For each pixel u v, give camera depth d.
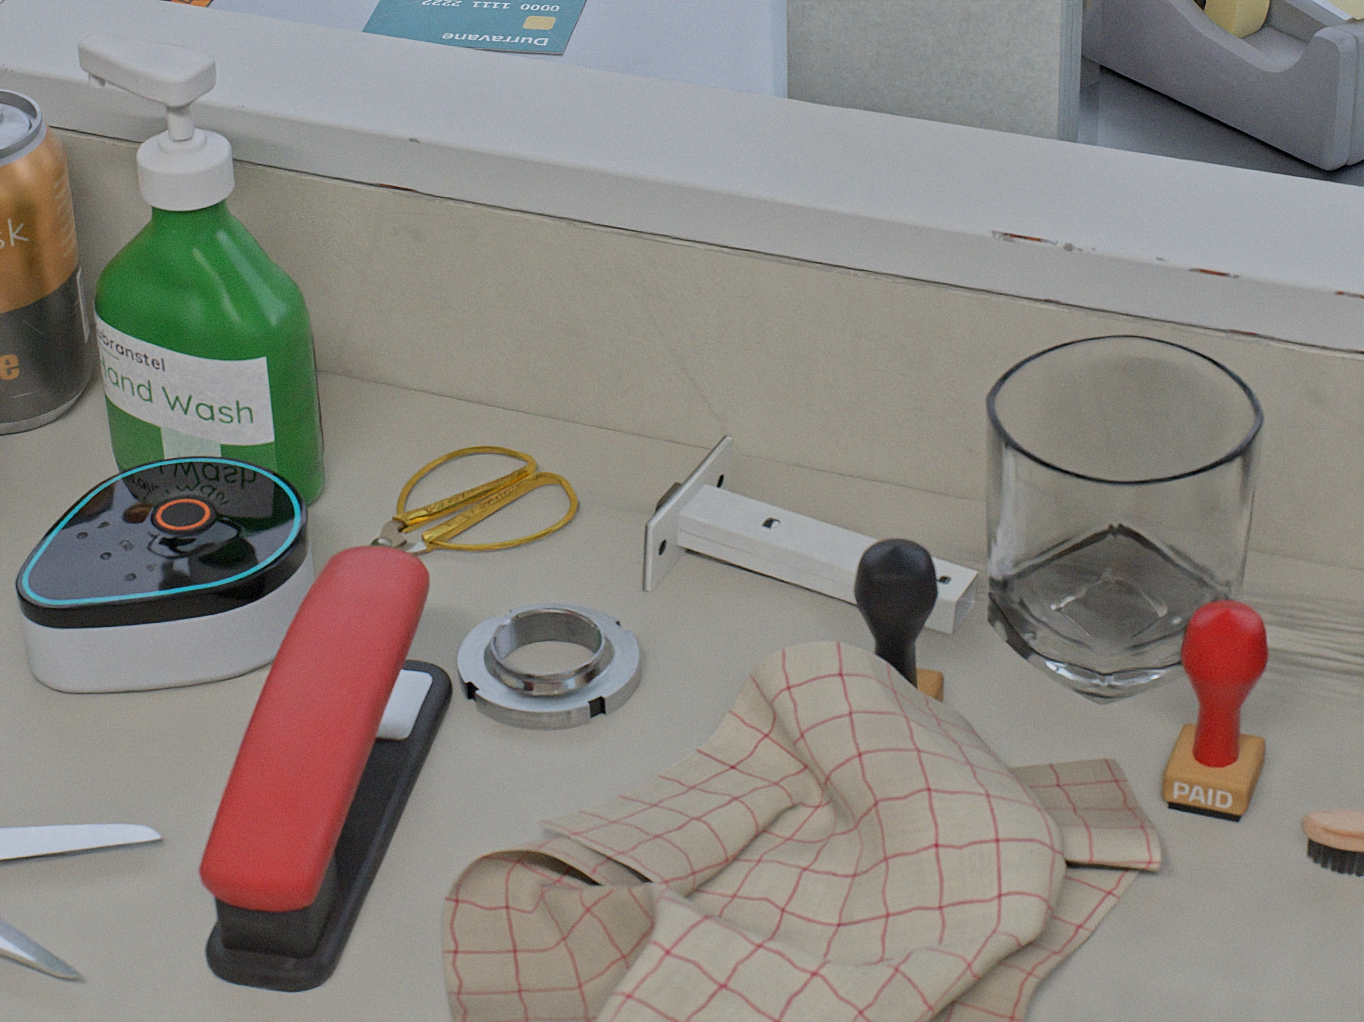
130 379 1.054
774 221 1.051
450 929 0.868
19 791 0.938
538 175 1.081
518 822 0.921
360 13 1.321
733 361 1.082
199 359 1.032
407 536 1.056
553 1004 0.844
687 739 0.954
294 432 1.051
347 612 0.921
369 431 1.115
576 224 1.084
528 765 0.945
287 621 0.991
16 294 1.088
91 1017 0.847
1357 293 0.979
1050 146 1.072
